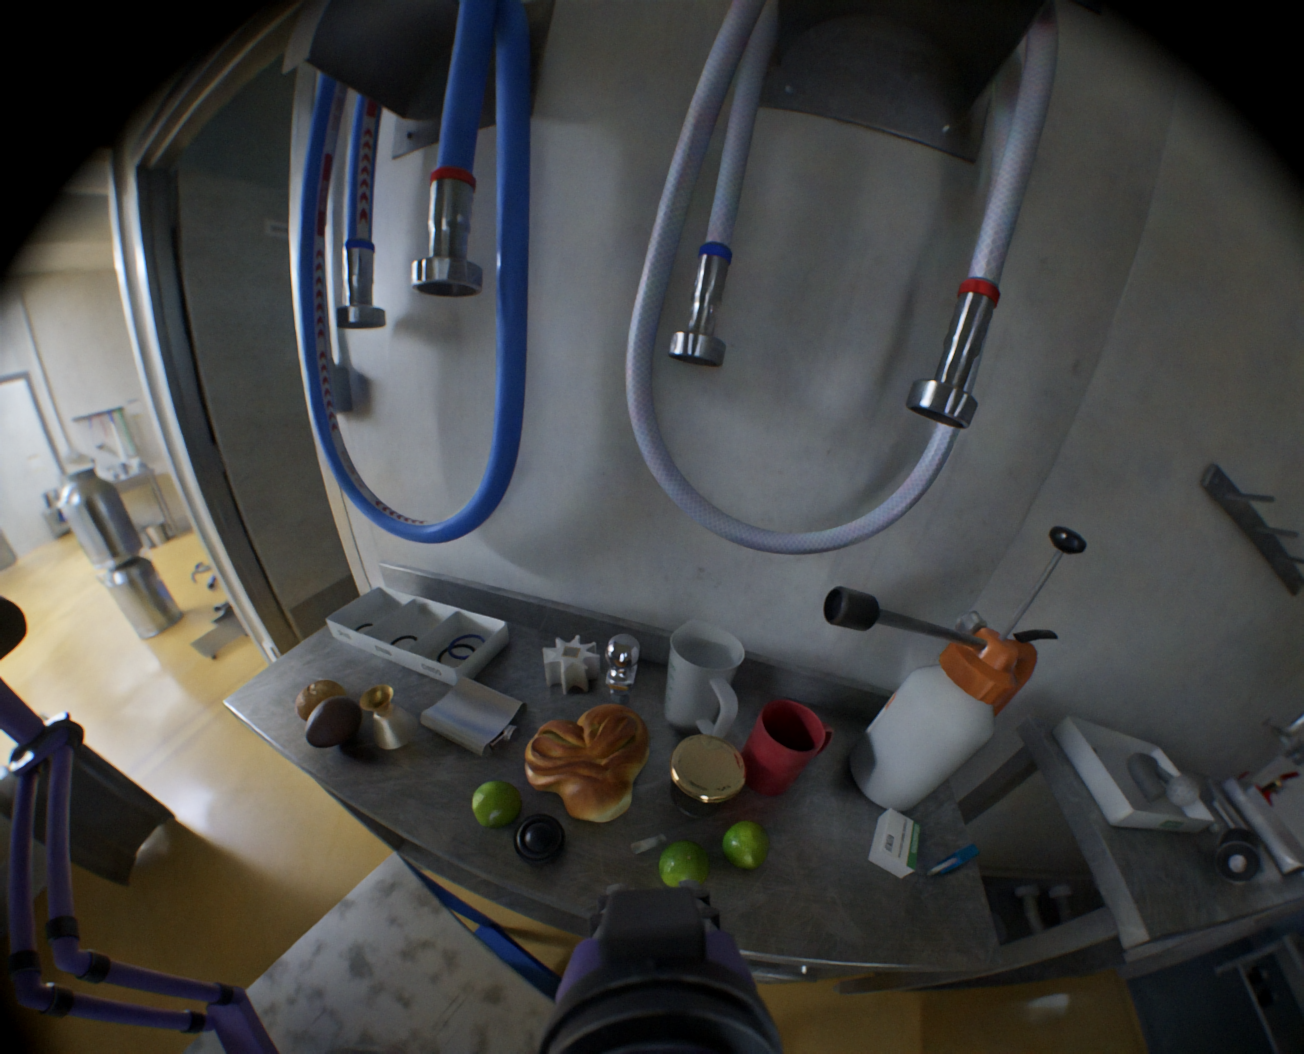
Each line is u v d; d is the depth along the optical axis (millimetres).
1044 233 152
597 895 285
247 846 636
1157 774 382
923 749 341
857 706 540
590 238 265
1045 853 853
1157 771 383
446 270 199
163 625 1057
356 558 648
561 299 316
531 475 475
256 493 812
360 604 502
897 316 268
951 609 467
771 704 403
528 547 555
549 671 468
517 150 156
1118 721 493
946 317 252
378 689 340
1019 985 713
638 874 309
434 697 422
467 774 350
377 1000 232
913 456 360
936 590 457
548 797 354
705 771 345
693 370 356
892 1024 668
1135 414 224
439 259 189
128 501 1355
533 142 182
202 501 640
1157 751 412
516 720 413
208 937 401
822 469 400
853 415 351
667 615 585
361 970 249
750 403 369
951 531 401
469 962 302
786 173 193
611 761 357
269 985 186
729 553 498
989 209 118
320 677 392
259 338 566
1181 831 286
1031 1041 555
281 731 309
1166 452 228
